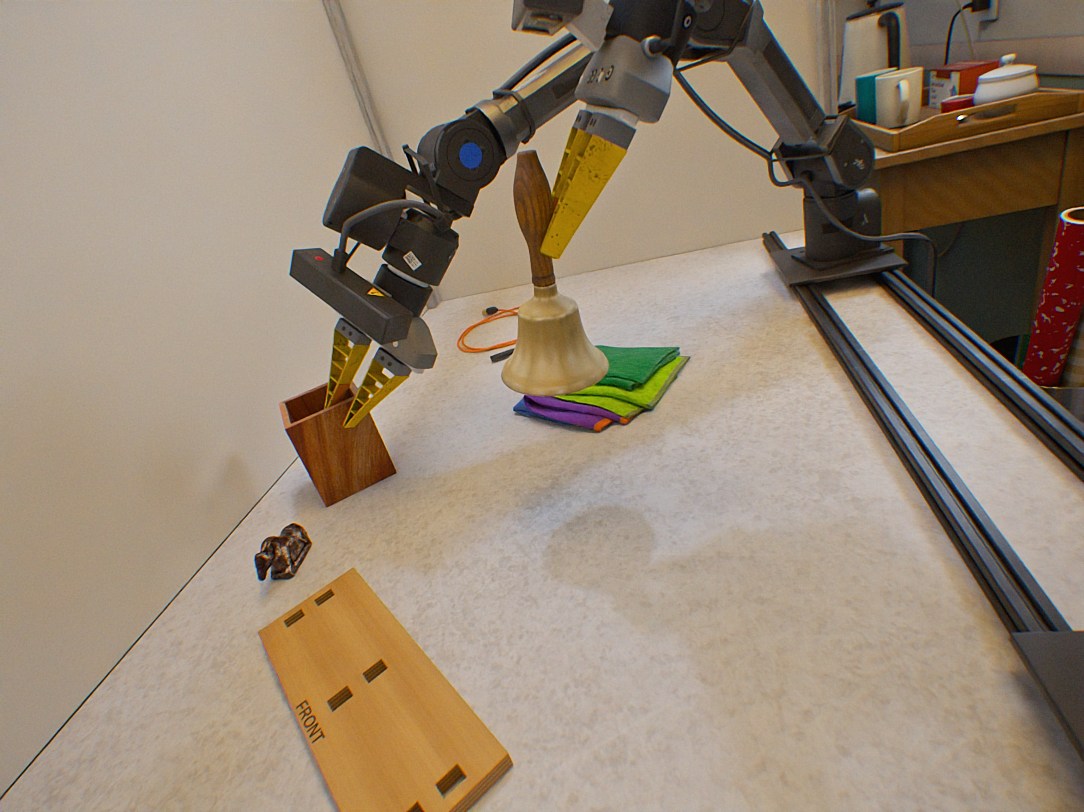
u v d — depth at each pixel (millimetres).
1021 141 944
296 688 383
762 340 669
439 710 341
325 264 491
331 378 571
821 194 717
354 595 449
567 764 307
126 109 549
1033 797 241
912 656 308
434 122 1005
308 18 878
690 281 901
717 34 547
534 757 314
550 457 570
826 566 374
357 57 970
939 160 980
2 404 415
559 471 545
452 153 483
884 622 330
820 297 683
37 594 419
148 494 517
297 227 781
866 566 366
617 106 313
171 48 612
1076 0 942
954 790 251
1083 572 323
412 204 467
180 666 446
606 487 506
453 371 829
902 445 429
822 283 766
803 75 874
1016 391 444
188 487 558
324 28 918
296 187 791
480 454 610
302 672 394
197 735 384
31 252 449
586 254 1072
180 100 615
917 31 1528
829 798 262
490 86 961
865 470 441
